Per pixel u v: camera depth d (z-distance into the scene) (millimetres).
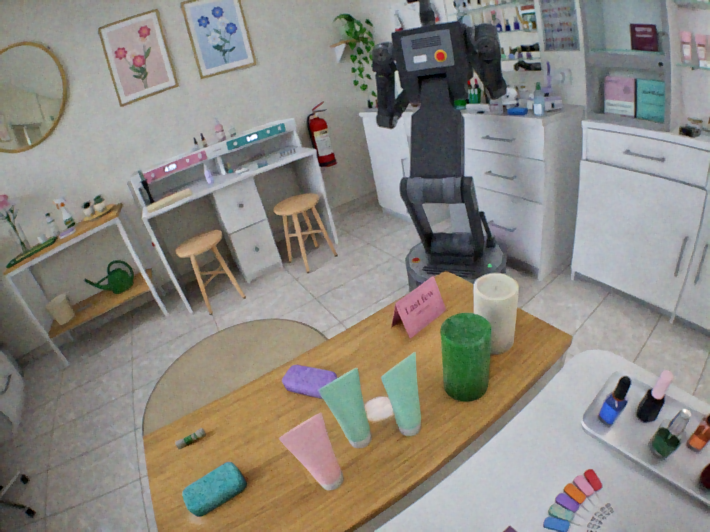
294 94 2575
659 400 313
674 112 989
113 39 1746
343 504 371
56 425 1443
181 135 2245
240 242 2259
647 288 1291
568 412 393
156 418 1444
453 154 1271
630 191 1217
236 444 475
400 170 2427
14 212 1738
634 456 293
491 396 463
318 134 2637
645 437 317
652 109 1109
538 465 346
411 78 1290
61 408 1563
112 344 2066
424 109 1316
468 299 663
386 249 2428
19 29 1341
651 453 296
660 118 1093
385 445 436
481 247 1565
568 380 436
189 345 1916
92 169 1981
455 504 334
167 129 2178
